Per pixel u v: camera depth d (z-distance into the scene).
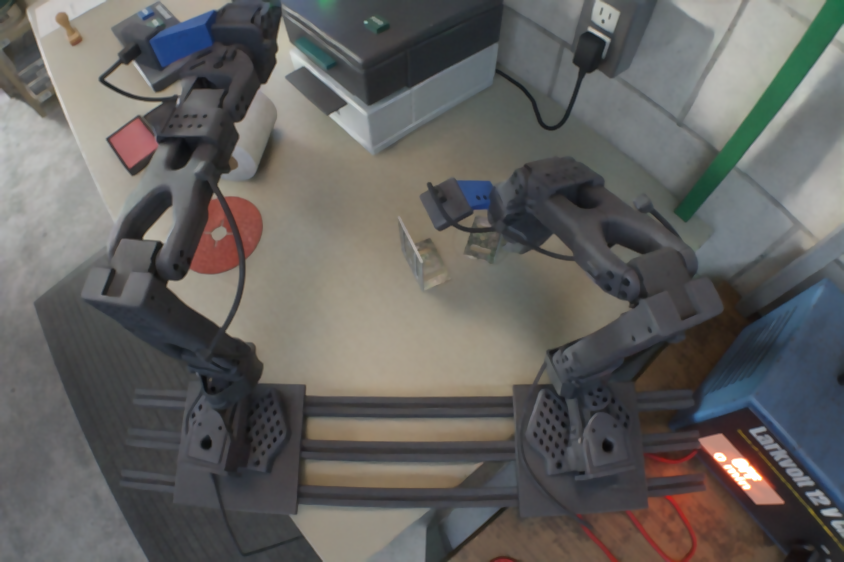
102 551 1.203
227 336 0.343
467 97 0.667
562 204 0.311
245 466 0.420
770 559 0.450
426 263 0.561
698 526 0.476
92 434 1.351
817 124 0.379
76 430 1.365
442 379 0.501
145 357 1.460
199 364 0.367
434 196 0.355
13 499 1.256
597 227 0.285
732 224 0.555
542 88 0.693
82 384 1.420
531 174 0.335
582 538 0.479
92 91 0.733
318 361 0.513
